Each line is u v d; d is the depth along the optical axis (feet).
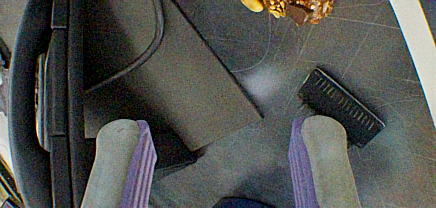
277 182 0.937
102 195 0.272
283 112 0.787
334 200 0.260
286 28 0.665
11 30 1.651
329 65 0.648
